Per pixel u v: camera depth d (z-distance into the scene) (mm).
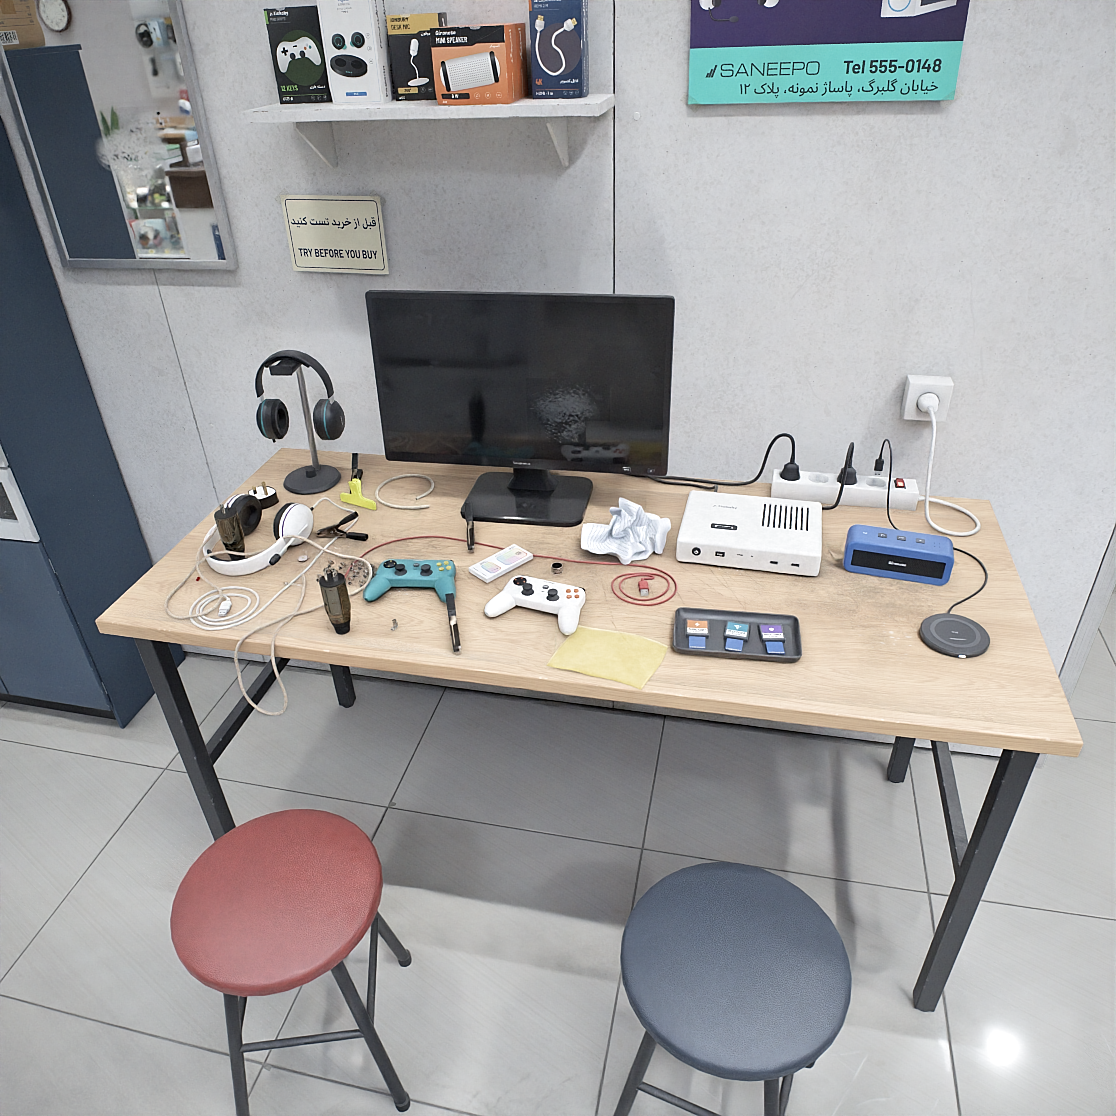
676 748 2117
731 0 1319
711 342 1637
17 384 1803
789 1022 1088
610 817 1947
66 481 1966
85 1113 1440
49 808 2017
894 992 1576
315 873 1305
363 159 1592
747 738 2136
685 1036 1084
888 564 1411
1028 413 1574
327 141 1551
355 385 1863
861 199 1443
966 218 1422
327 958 1199
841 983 1135
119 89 1604
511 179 1553
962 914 1373
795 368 1628
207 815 1703
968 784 1984
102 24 1544
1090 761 2025
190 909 1258
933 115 1351
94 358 1978
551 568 1465
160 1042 1543
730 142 1440
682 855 1855
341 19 1373
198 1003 1604
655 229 1546
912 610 1349
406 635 1342
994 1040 1492
